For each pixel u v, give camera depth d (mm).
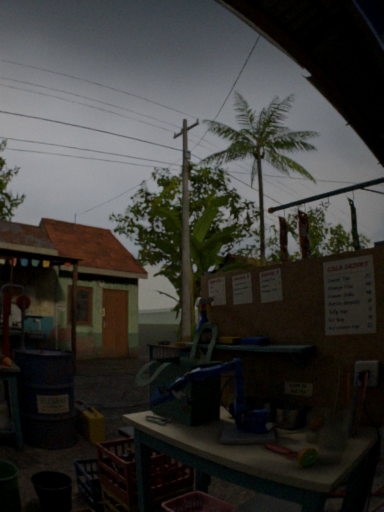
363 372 862
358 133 2133
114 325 9480
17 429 2104
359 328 960
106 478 1320
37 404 2298
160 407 1233
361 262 988
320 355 1059
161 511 1252
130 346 9623
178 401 1160
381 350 882
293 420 986
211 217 11111
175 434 996
